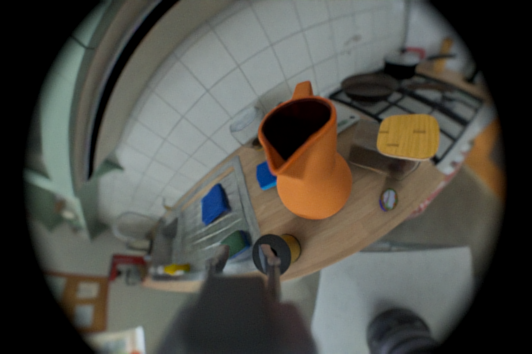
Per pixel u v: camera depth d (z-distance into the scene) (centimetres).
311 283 75.7
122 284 47.3
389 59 22.7
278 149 15.5
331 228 22.7
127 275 47.6
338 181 14.4
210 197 48.0
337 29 22.6
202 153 52.3
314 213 17.0
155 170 47.4
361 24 19.7
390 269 20.7
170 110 32.1
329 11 17.2
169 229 72.1
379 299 18.0
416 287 13.2
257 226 32.1
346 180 15.1
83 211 23.8
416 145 9.6
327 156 10.0
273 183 34.3
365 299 20.3
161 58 17.6
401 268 18.8
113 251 56.3
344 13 17.2
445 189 42.0
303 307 67.2
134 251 56.5
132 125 28.2
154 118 31.2
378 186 20.6
